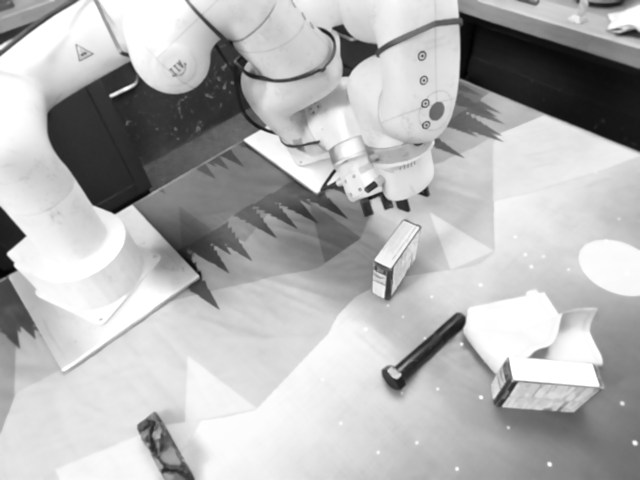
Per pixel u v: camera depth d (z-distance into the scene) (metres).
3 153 0.437
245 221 0.718
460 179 0.744
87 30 0.507
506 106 0.863
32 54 0.505
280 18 0.447
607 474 0.458
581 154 0.762
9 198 0.474
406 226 0.593
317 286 0.627
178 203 0.755
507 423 0.494
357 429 0.501
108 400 0.543
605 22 1.040
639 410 0.495
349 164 0.587
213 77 2.242
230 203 0.746
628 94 1.587
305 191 0.752
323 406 0.520
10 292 0.659
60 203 0.507
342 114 0.569
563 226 0.665
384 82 0.414
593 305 0.579
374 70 0.450
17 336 0.611
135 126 2.096
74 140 1.651
